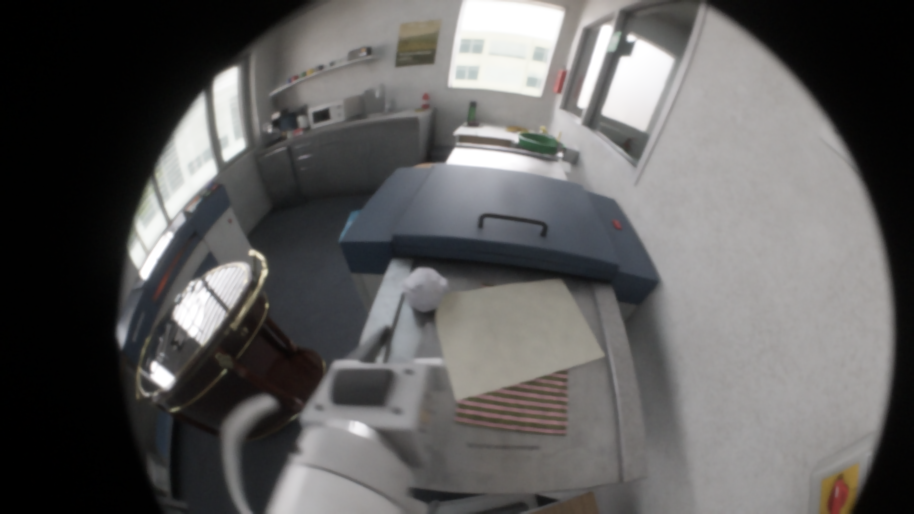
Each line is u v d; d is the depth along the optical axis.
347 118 1.422
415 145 1.686
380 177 1.922
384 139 1.576
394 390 0.160
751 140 0.197
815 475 0.076
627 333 0.743
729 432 0.314
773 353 0.244
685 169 0.432
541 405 0.399
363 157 1.690
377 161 1.762
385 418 0.135
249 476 0.706
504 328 0.463
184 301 0.356
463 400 0.382
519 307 0.495
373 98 1.485
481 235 0.496
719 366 0.374
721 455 0.316
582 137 1.108
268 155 1.235
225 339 0.418
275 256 1.551
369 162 1.753
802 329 0.182
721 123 0.255
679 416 0.468
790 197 0.162
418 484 0.305
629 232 0.668
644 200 0.639
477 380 0.403
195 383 0.326
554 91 1.508
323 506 0.065
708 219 0.394
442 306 0.452
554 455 0.361
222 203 0.663
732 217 0.322
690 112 0.335
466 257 0.528
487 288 0.506
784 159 0.138
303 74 0.788
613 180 0.824
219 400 0.467
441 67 1.319
